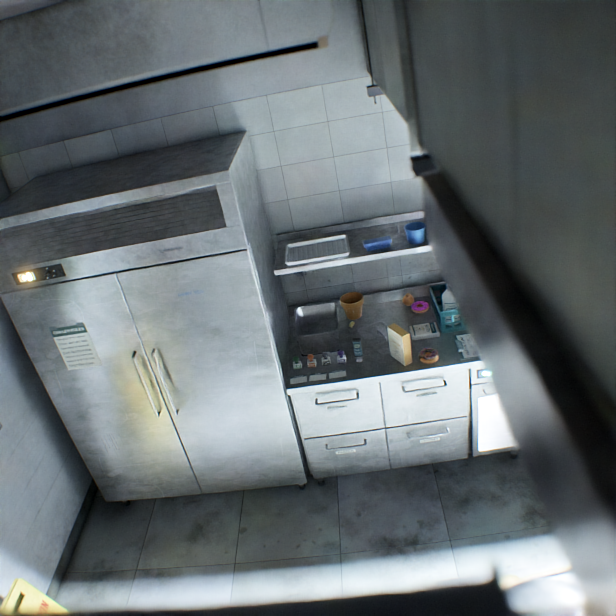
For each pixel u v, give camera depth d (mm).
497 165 797
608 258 483
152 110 2969
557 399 569
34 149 3080
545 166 605
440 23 988
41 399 3234
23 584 2425
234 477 3235
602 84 436
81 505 3464
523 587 1476
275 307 3060
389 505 3168
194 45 2798
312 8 2699
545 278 667
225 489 3289
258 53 1523
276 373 2848
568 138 527
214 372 2855
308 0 2680
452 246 1005
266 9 2705
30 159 3109
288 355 3188
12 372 2990
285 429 3037
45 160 3112
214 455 3149
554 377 599
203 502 3453
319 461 3195
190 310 2676
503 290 774
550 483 591
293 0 2682
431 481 3258
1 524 2663
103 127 3016
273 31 2759
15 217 2451
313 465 3211
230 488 3283
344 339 3220
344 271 3431
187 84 2898
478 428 3058
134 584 2992
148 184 2401
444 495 3148
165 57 2829
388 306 3438
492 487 3122
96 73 2870
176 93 2922
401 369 2880
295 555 2991
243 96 2927
